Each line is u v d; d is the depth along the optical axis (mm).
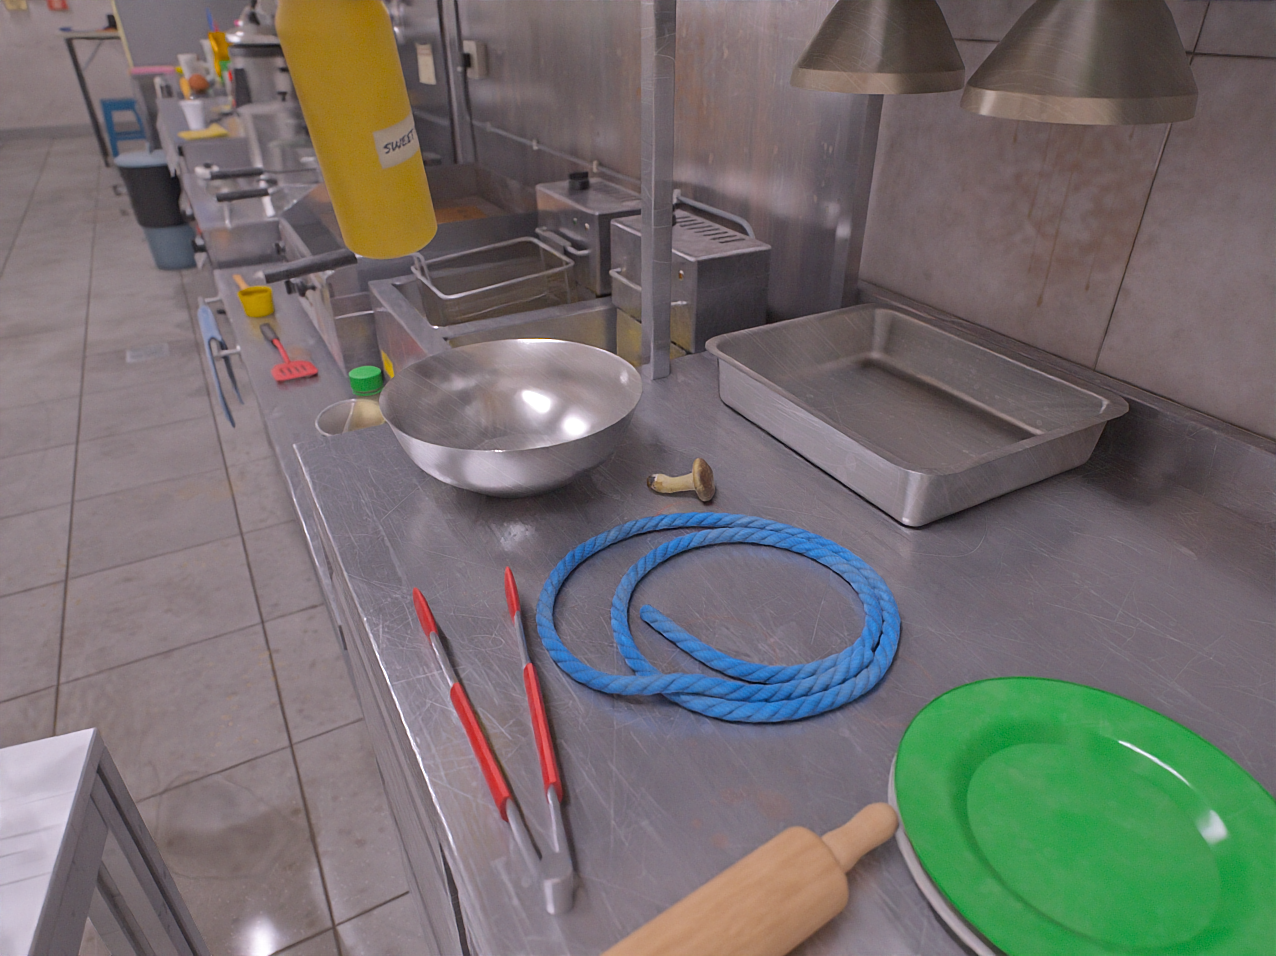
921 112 900
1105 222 752
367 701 809
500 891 403
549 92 1691
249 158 2805
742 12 1103
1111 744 448
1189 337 713
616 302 1245
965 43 831
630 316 1277
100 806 518
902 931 385
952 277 921
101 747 534
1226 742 479
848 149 931
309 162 2254
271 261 2233
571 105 1619
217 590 1949
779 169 1119
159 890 600
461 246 1472
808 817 437
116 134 6850
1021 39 546
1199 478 707
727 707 488
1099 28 515
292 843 1372
